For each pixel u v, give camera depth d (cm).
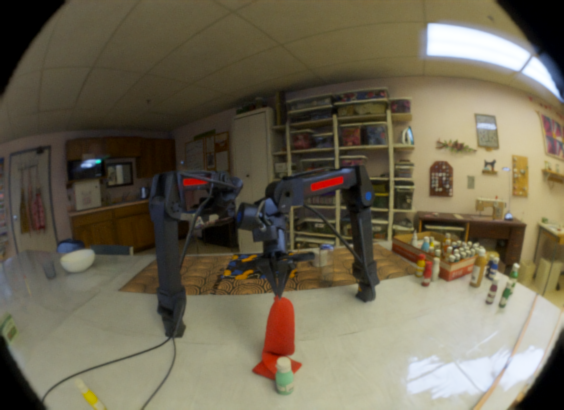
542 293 99.8
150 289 80.5
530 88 89.6
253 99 300.1
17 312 33.3
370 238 64.9
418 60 155.3
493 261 64.0
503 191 161.0
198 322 62.1
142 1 67.6
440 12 73.6
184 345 50.8
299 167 289.3
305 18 117.1
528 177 132.5
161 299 53.7
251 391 37.3
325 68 203.1
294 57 179.9
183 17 99.7
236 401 34.4
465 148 178.0
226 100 293.5
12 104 60.5
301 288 82.7
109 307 63.4
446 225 188.0
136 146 350.1
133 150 345.9
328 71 210.3
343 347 49.7
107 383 30.4
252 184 294.3
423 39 117.1
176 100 263.3
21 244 173.1
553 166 101.0
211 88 241.9
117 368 36.7
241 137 290.9
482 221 154.0
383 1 84.6
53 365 25.0
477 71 132.2
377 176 241.4
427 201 215.4
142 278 90.2
